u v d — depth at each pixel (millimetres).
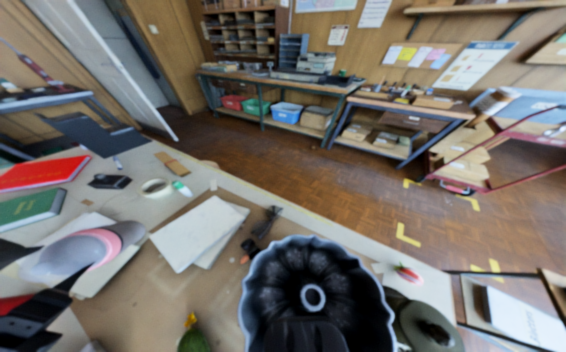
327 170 1669
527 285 892
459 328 754
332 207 1296
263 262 338
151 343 263
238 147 2007
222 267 353
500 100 958
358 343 240
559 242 1089
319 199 1361
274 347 80
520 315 655
